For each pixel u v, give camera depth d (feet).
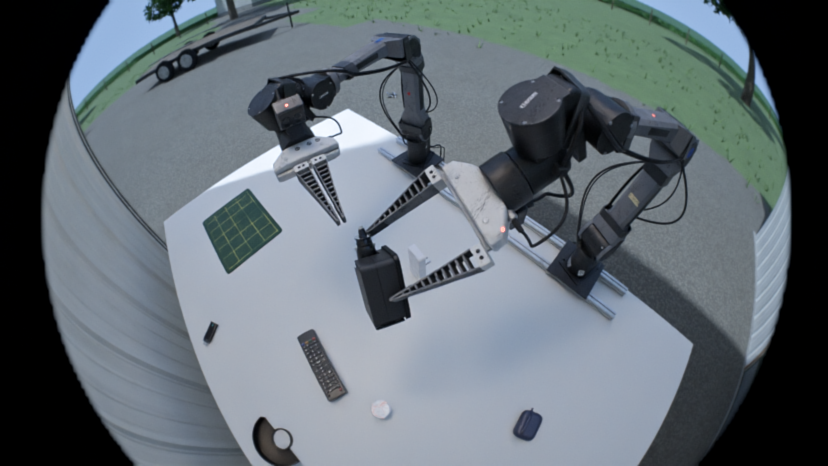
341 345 1.918
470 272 0.888
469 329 1.969
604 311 1.894
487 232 0.874
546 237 0.826
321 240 2.537
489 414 1.564
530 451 1.361
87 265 1.203
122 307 1.529
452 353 1.861
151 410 1.080
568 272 2.103
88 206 1.483
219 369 1.734
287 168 1.303
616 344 1.756
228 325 1.987
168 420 1.195
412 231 2.566
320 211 2.767
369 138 3.534
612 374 1.612
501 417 1.542
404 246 2.465
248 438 1.411
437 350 1.881
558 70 0.702
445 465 1.358
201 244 2.543
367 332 1.983
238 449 1.690
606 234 1.705
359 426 1.542
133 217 2.533
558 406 1.537
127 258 2.040
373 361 1.841
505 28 17.833
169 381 1.589
